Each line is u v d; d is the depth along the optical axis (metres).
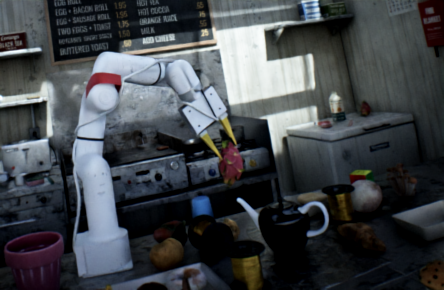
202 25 3.410
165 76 1.346
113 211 1.168
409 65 2.981
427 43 2.768
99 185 1.160
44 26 3.181
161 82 1.363
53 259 0.998
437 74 2.759
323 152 2.884
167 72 1.320
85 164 1.189
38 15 3.187
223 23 3.469
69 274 1.130
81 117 1.324
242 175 2.762
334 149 2.797
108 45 3.231
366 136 2.863
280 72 3.489
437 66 2.754
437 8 2.667
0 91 3.032
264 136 2.829
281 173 3.330
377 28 3.248
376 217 1.171
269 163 2.749
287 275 0.943
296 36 3.579
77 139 1.314
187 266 1.028
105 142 3.084
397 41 3.068
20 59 3.102
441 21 2.648
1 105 2.792
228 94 3.365
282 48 3.532
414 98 2.962
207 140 1.313
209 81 3.352
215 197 3.193
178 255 1.062
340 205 1.184
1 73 3.057
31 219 2.343
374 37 3.288
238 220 1.347
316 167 2.978
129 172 2.522
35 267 0.975
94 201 1.154
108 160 2.777
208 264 1.070
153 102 3.234
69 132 3.072
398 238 1.016
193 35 3.379
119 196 2.484
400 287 0.804
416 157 2.912
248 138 3.061
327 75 3.570
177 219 3.107
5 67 3.070
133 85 3.228
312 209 1.257
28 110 3.046
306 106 3.479
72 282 1.079
